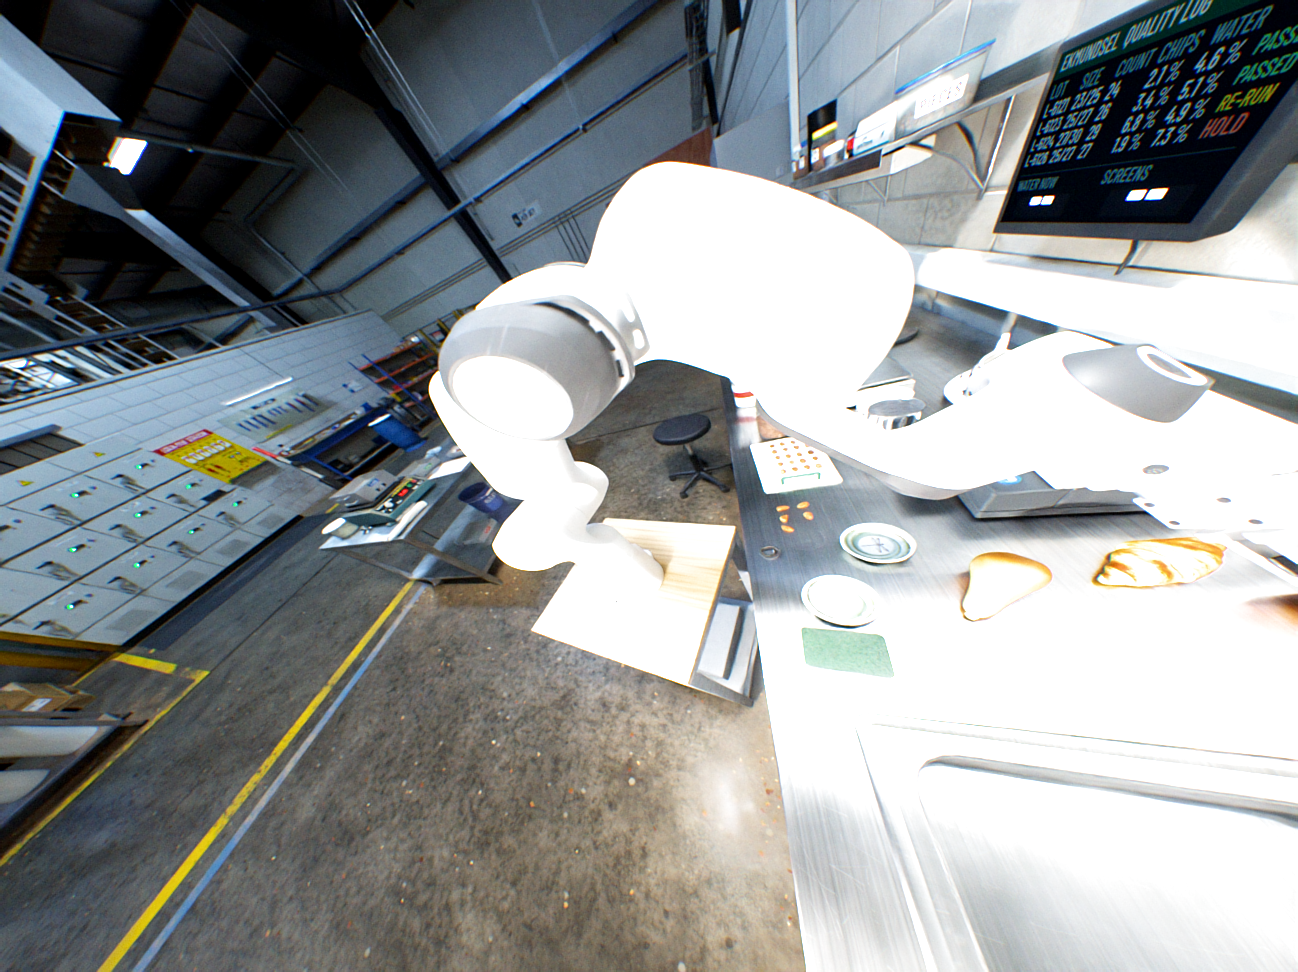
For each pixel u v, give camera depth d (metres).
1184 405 0.196
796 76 1.700
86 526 3.339
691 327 0.179
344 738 1.587
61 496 3.253
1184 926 0.298
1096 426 0.212
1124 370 0.200
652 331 0.186
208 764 1.779
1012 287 0.703
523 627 1.717
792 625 0.477
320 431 5.698
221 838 1.418
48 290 6.093
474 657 1.681
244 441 4.824
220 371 4.750
